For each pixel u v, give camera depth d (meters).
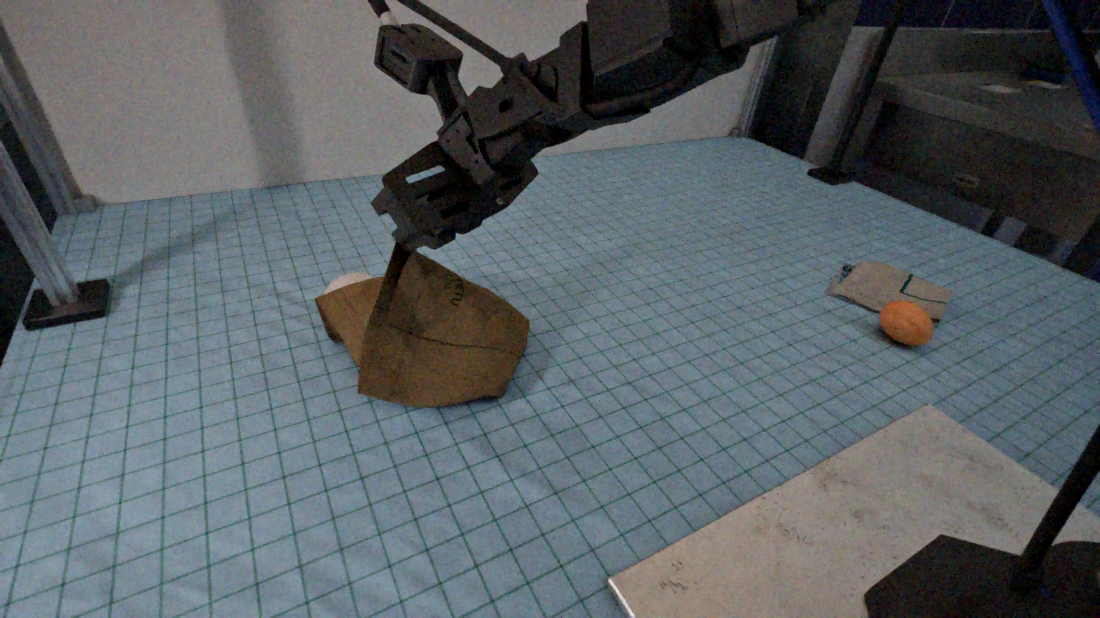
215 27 0.659
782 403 0.496
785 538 0.370
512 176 0.368
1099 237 0.981
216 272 0.596
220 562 0.334
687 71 0.250
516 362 0.490
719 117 1.168
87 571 0.323
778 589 0.340
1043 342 0.617
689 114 1.120
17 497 0.358
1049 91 1.290
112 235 0.643
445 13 0.780
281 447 0.409
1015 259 0.797
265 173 0.779
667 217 0.818
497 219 0.764
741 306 0.628
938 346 0.593
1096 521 0.404
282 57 0.711
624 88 0.272
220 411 0.433
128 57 0.635
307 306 0.558
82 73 0.622
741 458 0.438
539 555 0.355
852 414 0.491
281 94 0.734
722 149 1.127
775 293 0.658
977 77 1.380
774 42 1.100
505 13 0.822
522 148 0.348
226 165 0.748
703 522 0.385
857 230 0.837
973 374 0.556
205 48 0.666
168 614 0.307
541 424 0.450
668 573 0.342
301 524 0.359
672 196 0.890
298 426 0.427
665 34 0.226
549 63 0.301
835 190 0.978
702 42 0.242
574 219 0.785
